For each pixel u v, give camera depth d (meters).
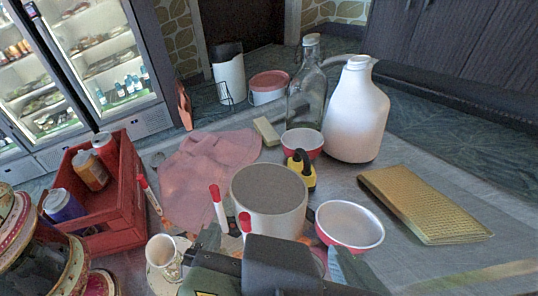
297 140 0.484
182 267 0.152
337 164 0.431
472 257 0.273
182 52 2.743
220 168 0.519
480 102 0.349
